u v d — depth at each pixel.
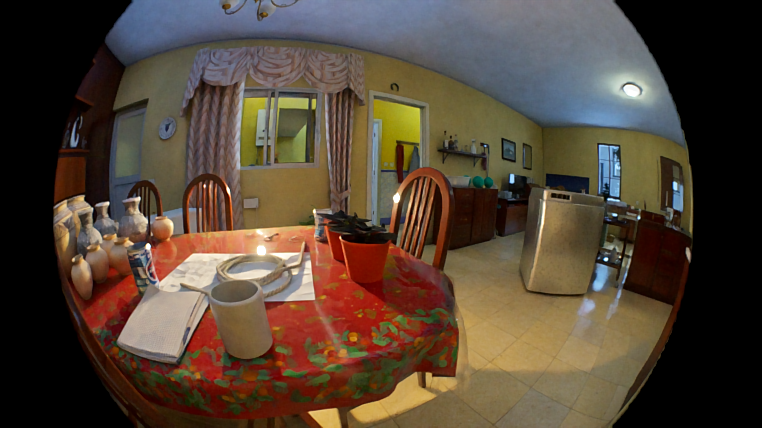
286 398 0.212
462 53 2.305
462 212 3.047
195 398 0.151
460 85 3.278
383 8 1.556
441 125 3.192
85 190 0.603
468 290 1.915
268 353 0.256
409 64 2.793
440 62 2.676
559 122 4.062
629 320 0.723
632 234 2.389
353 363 0.256
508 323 1.331
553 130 4.607
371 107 2.647
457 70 2.850
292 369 0.233
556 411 0.454
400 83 2.782
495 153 3.900
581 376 0.583
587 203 1.342
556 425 0.361
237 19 1.359
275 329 0.315
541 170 5.086
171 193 1.751
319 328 0.334
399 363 0.281
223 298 0.268
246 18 1.396
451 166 3.389
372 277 0.506
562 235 1.478
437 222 3.284
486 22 1.507
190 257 0.551
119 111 1.154
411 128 4.656
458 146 3.406
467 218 3.098
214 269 0.501
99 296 0.170
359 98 2.315
